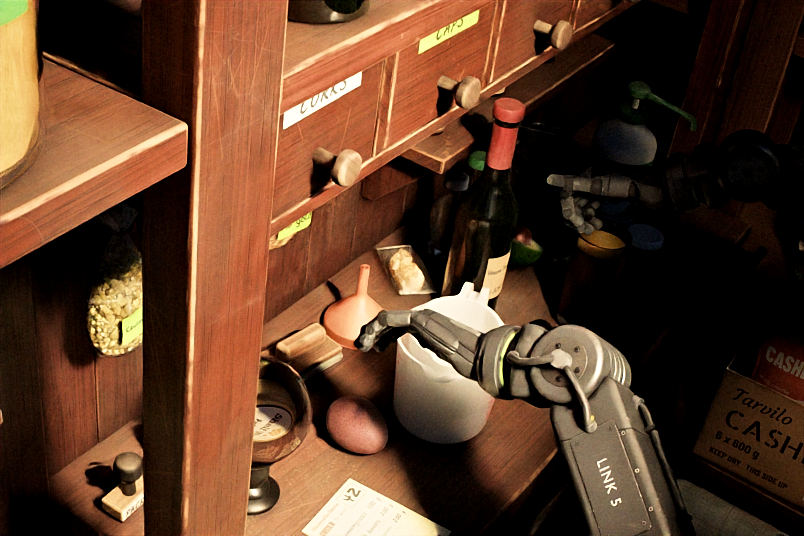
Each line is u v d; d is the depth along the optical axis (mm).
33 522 1166
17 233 571
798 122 1808
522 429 1293
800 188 1100
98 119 639
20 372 1038
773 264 1726
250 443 876
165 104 646
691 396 2059
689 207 1160
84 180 592
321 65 716
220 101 644
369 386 1344
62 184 585
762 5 1486
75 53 704
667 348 1661
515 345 954
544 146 1680
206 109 637
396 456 1255
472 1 835
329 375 1357
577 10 1080
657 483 849
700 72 1529
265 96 676
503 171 1307
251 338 800
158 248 715
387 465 1244
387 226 1571
